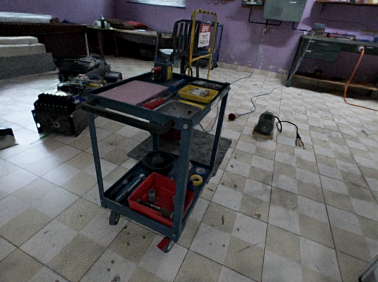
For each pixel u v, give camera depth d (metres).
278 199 1.191
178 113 0.643
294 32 3.626
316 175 1.426
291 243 0.952
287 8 3.363
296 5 3.302
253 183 1.291
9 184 1.091
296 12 3.339
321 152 1.707
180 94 0.768
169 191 0.975
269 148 1.681
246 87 3.223
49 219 0.938
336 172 1.480
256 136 1.840
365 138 2.031
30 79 2.561
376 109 2.909
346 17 3.278
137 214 0.816
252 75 4.033
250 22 3.796
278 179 1.348
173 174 1.086
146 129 0.520
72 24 3.454
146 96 0.701
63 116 1.466
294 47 3.718
